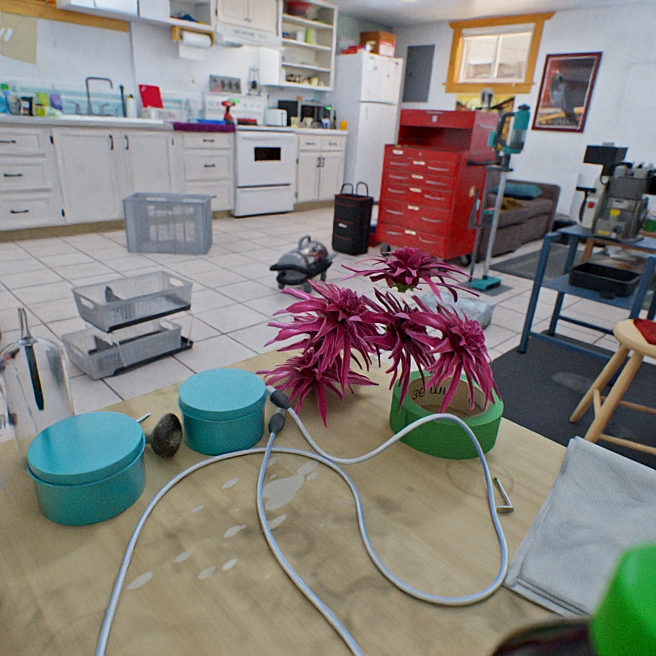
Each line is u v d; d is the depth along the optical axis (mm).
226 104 4954
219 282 3176
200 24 4520
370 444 453
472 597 306
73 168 3907
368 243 4059
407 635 286
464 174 3354
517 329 2713
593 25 4990
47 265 3303
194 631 281
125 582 307
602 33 4952
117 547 331
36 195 3779
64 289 2895
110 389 1899
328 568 325
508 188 4645
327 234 4692
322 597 305
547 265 4040
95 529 344
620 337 1488
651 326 1527
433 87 6409
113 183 4155
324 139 5643
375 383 535
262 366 583
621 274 2338
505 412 1899
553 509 378
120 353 1954
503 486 410
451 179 3356
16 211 3726
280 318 2666
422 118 3546
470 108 6098
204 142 4622
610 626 87
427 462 434
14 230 3828
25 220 3787
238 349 2285
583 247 4801
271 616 292
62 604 291
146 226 4011
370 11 5725
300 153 5465
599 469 413
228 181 4942
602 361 2381
